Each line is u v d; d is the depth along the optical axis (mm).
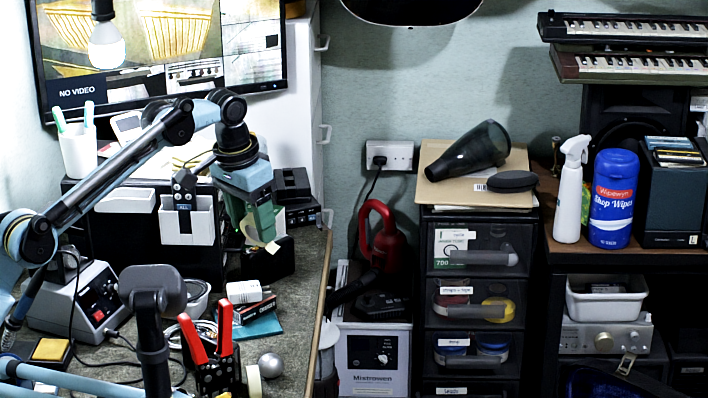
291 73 2332
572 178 2233
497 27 2573
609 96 2347
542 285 2682
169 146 1473
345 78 2653
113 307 1894
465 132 2705
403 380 2644
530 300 2468
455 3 2351
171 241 1933
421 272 2446
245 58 2250
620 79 2254
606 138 2380
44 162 2217
